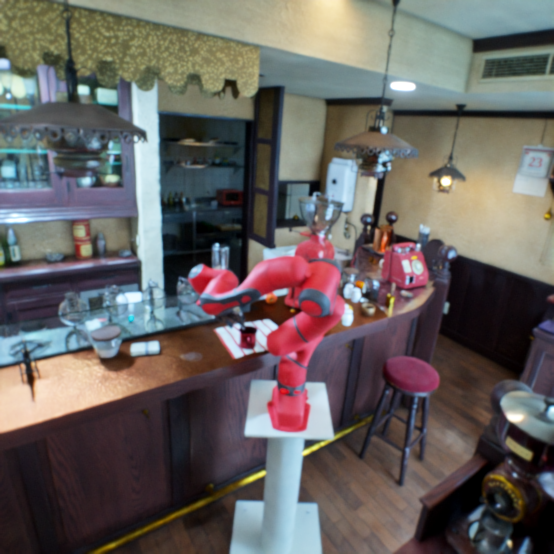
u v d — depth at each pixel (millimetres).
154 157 2635
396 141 1829
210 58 1557
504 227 3469
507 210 3426
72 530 1619
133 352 1559
